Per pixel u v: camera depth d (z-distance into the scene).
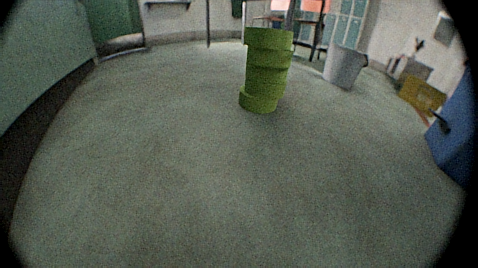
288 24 0.747
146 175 0.236
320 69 1.003
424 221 0.109
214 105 0.441
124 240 0.142
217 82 0.601
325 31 2.506
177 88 0.551
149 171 0.244
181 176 0.241
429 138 0.288
